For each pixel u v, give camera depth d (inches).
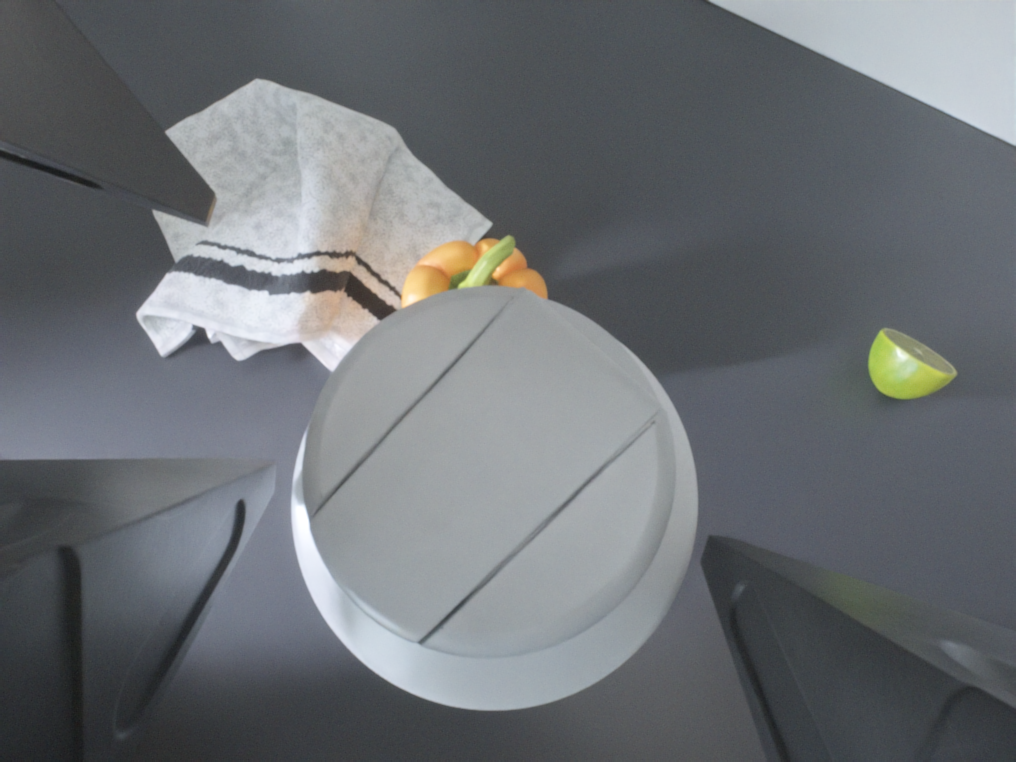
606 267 18.97
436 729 14.35
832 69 22.45
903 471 17.21
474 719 14.46
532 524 2.78
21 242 18.13
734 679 15.09
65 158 2.90
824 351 18.39
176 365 17.08
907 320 18.92
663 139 20.86
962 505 16.96
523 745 14.33
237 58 21.04
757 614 3.27
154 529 2.25
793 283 19.16
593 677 3.47
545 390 2.95
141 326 17.43
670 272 19.04
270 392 16.97
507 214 19.45
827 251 19.65
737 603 3.49
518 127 20.69
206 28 21.43
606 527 2.78
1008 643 2.54
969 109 21.51
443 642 2.67
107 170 3.01
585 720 14.59
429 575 2.71
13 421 16.29
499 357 3.00
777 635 3.00
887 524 16.66
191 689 14.35
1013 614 16.01
